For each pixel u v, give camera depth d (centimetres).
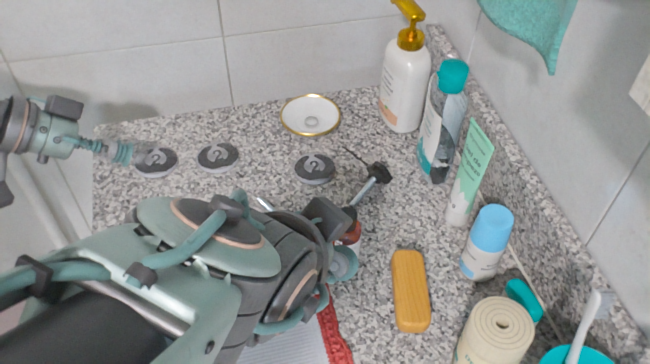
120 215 71.8
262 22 88.1
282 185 75.8
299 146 80.6
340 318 63.5
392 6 92.0
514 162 66.0
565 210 61.4
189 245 22.0
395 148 80.9
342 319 63.4
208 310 20.9
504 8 48.4
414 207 74.0
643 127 48.2
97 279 20.5
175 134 81.3
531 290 66.6
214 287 22.2
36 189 96.5
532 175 64.8
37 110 66.7
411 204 74.3
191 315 20.4
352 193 75.2
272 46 91.8
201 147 79.8
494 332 52.1
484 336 51.8
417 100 78.1
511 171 66.7
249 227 26.9
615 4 48.8
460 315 64.2
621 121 50.6
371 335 62.3
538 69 61.6
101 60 86.1
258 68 94.3
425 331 62.8
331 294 65.4
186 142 80.4
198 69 91.5
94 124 94.4
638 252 51.6
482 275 65.6
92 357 17.6
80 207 107.8
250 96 98.2
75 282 20.8
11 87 85.7
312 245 33.9
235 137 81.3
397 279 63.0
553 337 62.9
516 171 65.6
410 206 74.1
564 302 60.9
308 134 79.3
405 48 73.7
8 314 126.5
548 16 45.2
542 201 62.3
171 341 20.8
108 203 73.0
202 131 81.9
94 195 73.8
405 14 71.7
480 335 51.9
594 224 57.0
